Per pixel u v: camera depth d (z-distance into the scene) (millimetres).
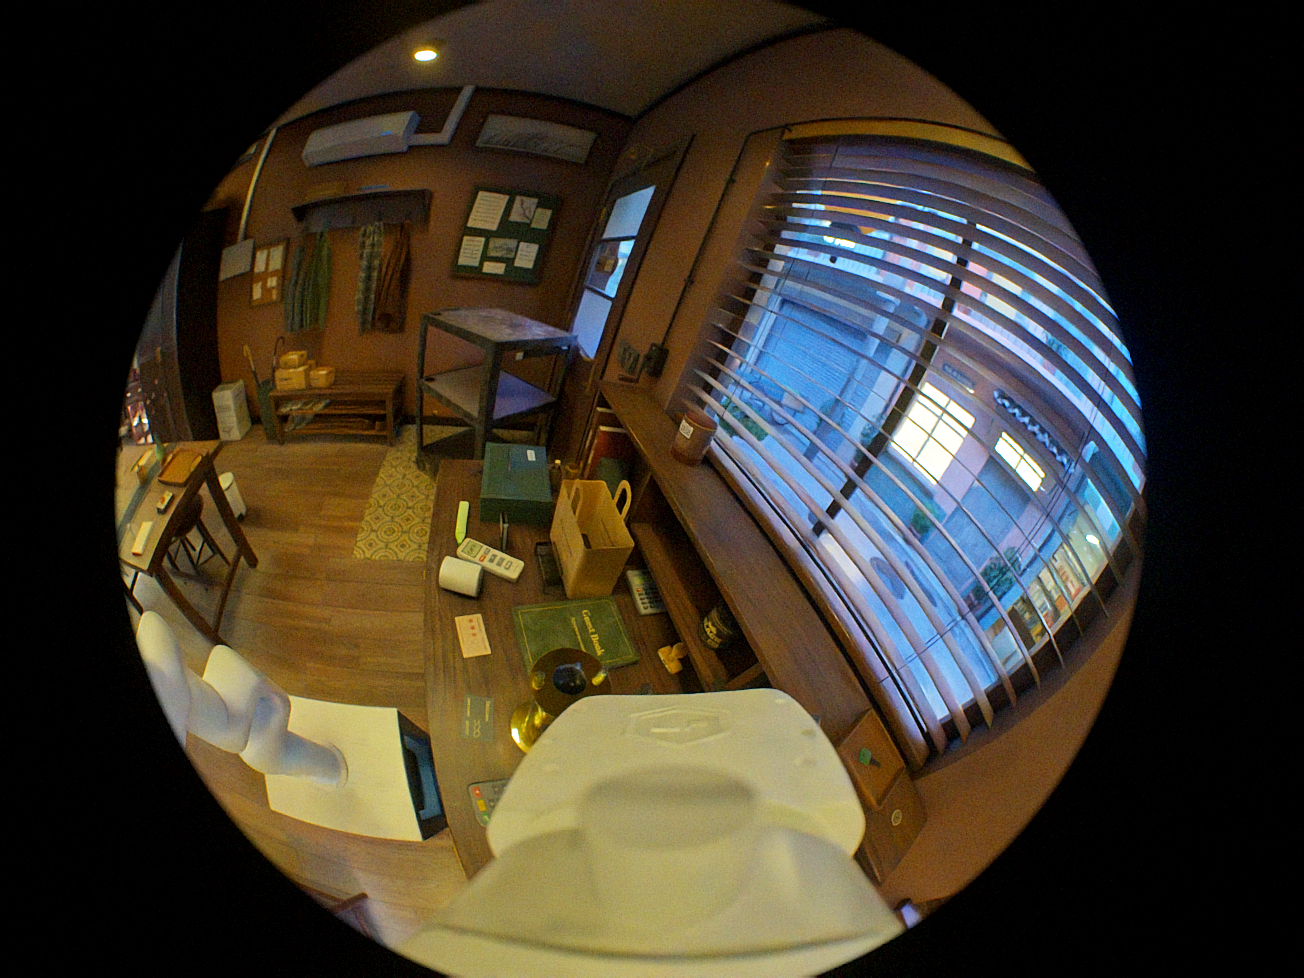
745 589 442
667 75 595
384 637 1058
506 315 1612
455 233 1466
